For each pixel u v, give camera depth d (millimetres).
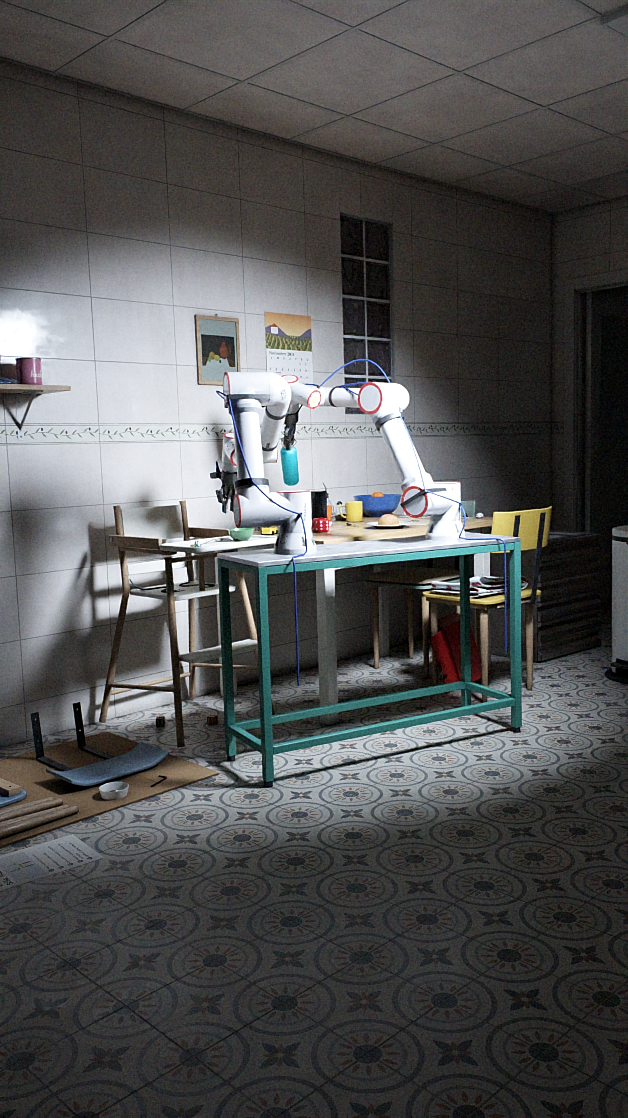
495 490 5718
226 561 3183
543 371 6001
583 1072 1640
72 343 3676
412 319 5081
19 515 3566
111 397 3812
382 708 3926
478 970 1958
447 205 5226
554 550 4672
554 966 1966
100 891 2366
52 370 3624
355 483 4848
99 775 3138
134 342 3872
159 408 3977
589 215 5775
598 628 4950
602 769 3123
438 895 2285
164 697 4088
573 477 6029
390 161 4744
